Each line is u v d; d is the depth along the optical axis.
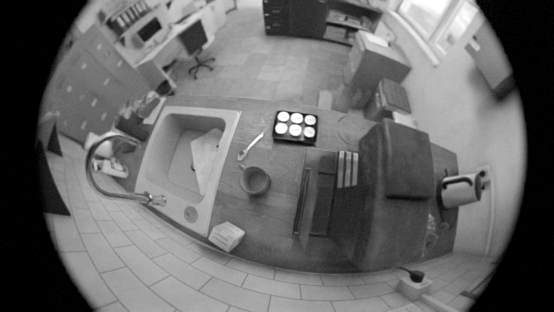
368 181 0.216
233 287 0.221
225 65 1.919
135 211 0.350
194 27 1.140
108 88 0.772
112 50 0.593
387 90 1.001
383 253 0.146
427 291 0.115
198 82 1.842
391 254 0.143
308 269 0.359
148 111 0.556
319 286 0.277
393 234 0.154
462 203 0.242
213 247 0.389
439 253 0.288
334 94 1.635
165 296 0.108
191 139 0.711
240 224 0.417
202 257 0.307
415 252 0.135
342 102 1.375
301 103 1.603
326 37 2.003
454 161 0.423
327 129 0.506
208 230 0.410
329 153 0.447
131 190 0.457
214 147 0.684
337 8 1.664
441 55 0.530
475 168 0.288
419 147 0.178
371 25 1.556
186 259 0.261
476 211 0.218
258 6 2.989
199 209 0.431
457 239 0.282
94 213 0.150
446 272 0.151
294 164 0.471
